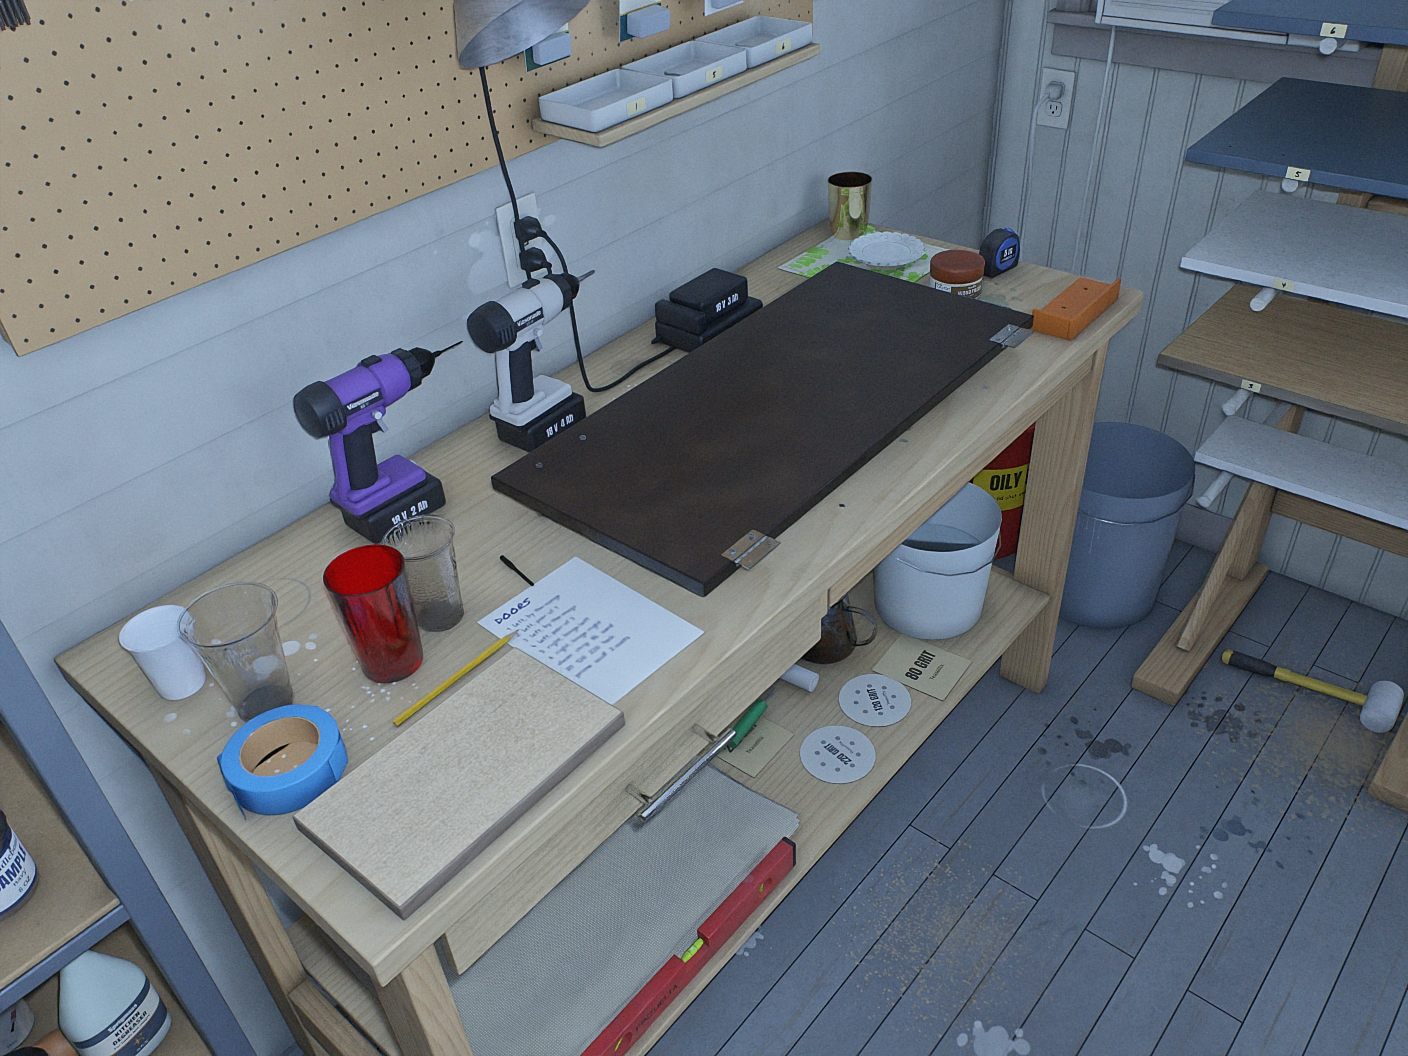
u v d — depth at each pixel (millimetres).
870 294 1692
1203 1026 1741
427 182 1380
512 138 1454
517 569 1324
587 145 1588
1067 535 2058
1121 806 2073
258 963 1627
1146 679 2268
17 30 1001
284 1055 1797
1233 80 2108
